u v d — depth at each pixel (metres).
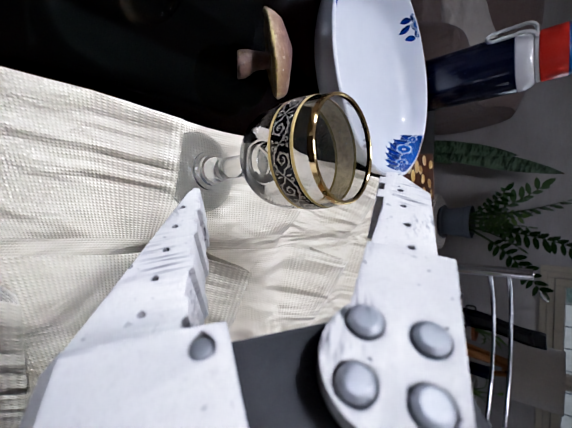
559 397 1.374
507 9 1.552
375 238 0.077
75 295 0.138
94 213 0.146
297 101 0.114
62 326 0.136
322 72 0.236
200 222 0.095
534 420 1.738
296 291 0.242
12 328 0.091
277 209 0.215
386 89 0.361
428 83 0.376
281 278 0.239
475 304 1.934
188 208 0.093
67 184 0.138
